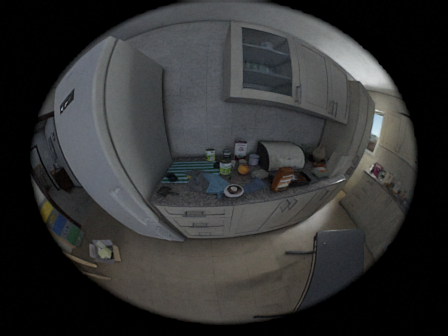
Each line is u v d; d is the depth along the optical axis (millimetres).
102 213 866
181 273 473
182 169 775
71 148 165
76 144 169
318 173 640
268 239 904
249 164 866
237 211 583
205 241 911
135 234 796
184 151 953
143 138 489
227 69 441
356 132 488
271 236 938
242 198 534
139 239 750
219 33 301
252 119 841
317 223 952
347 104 435
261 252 752
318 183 604
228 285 373
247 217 672
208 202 506
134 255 508
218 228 744
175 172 735
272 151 762
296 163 769
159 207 512
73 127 126
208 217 602
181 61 478
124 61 135
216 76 605
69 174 827
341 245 197
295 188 583
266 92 445
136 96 344
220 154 1008
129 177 373
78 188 1055
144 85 369
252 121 851
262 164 837
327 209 1126
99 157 233
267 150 764
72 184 938
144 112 456
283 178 500
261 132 916
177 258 650
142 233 750
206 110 767
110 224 766
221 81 634
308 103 474
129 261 394
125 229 806
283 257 633
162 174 728
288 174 496
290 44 208
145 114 471
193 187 597
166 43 306
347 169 794
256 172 695
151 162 582
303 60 282
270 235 953
